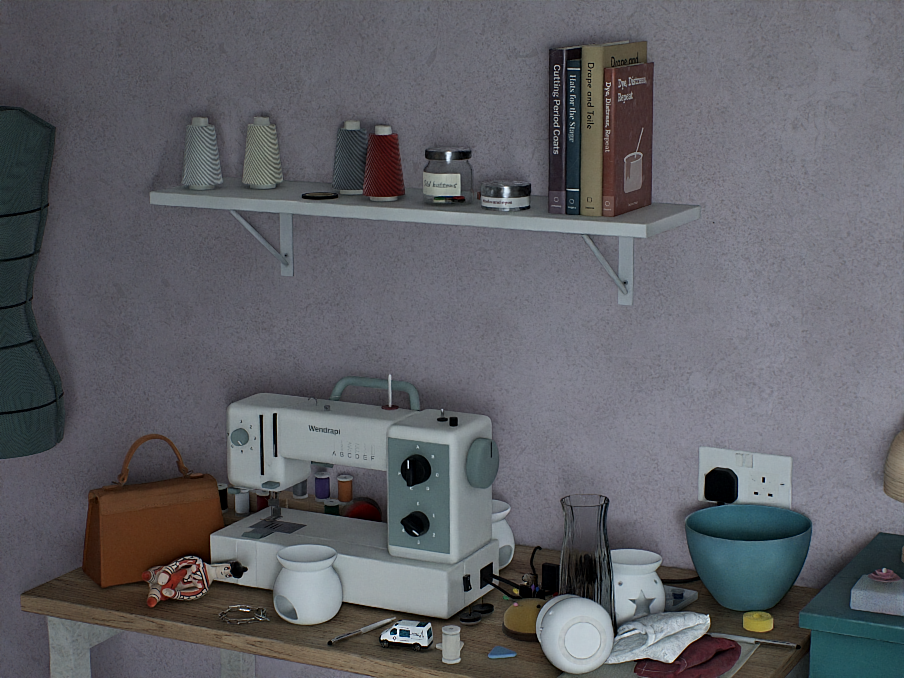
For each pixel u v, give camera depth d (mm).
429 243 3158
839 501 2920
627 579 2745
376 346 3237
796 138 2851
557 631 2561
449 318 3166
